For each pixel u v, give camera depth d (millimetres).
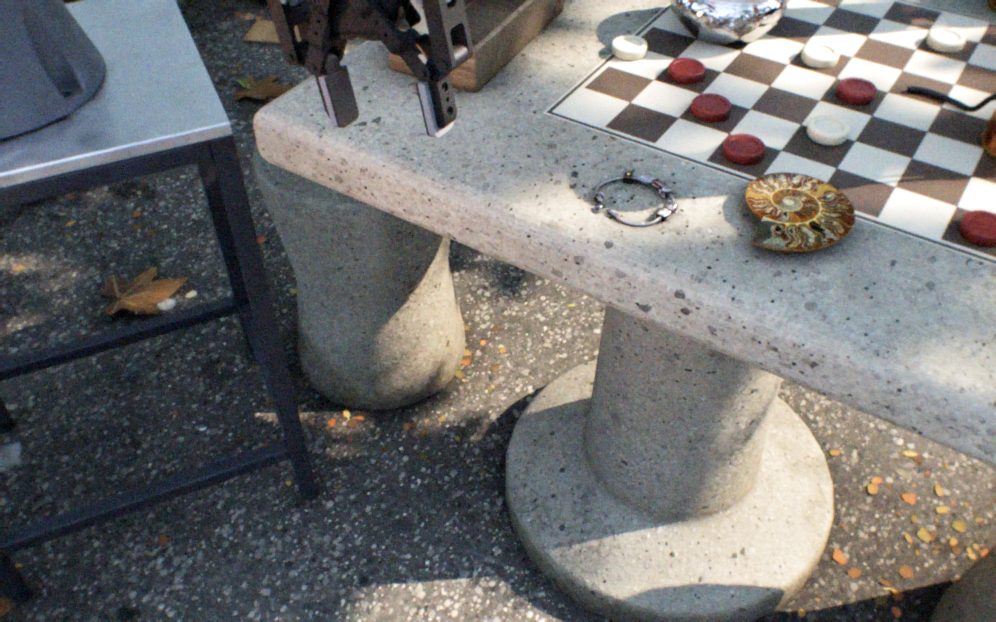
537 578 1340
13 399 1592
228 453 1506
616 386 1203
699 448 1193
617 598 1261
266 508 1429
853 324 660
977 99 878
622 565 1280
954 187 777
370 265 1362
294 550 1375
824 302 677
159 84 1031
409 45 557
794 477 1379
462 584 1333
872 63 929
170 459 1498
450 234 808
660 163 806
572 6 1024
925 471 1473
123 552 1374
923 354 639
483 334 1701
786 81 904
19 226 1938
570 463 1386
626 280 720
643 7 1022
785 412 1487
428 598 1318
